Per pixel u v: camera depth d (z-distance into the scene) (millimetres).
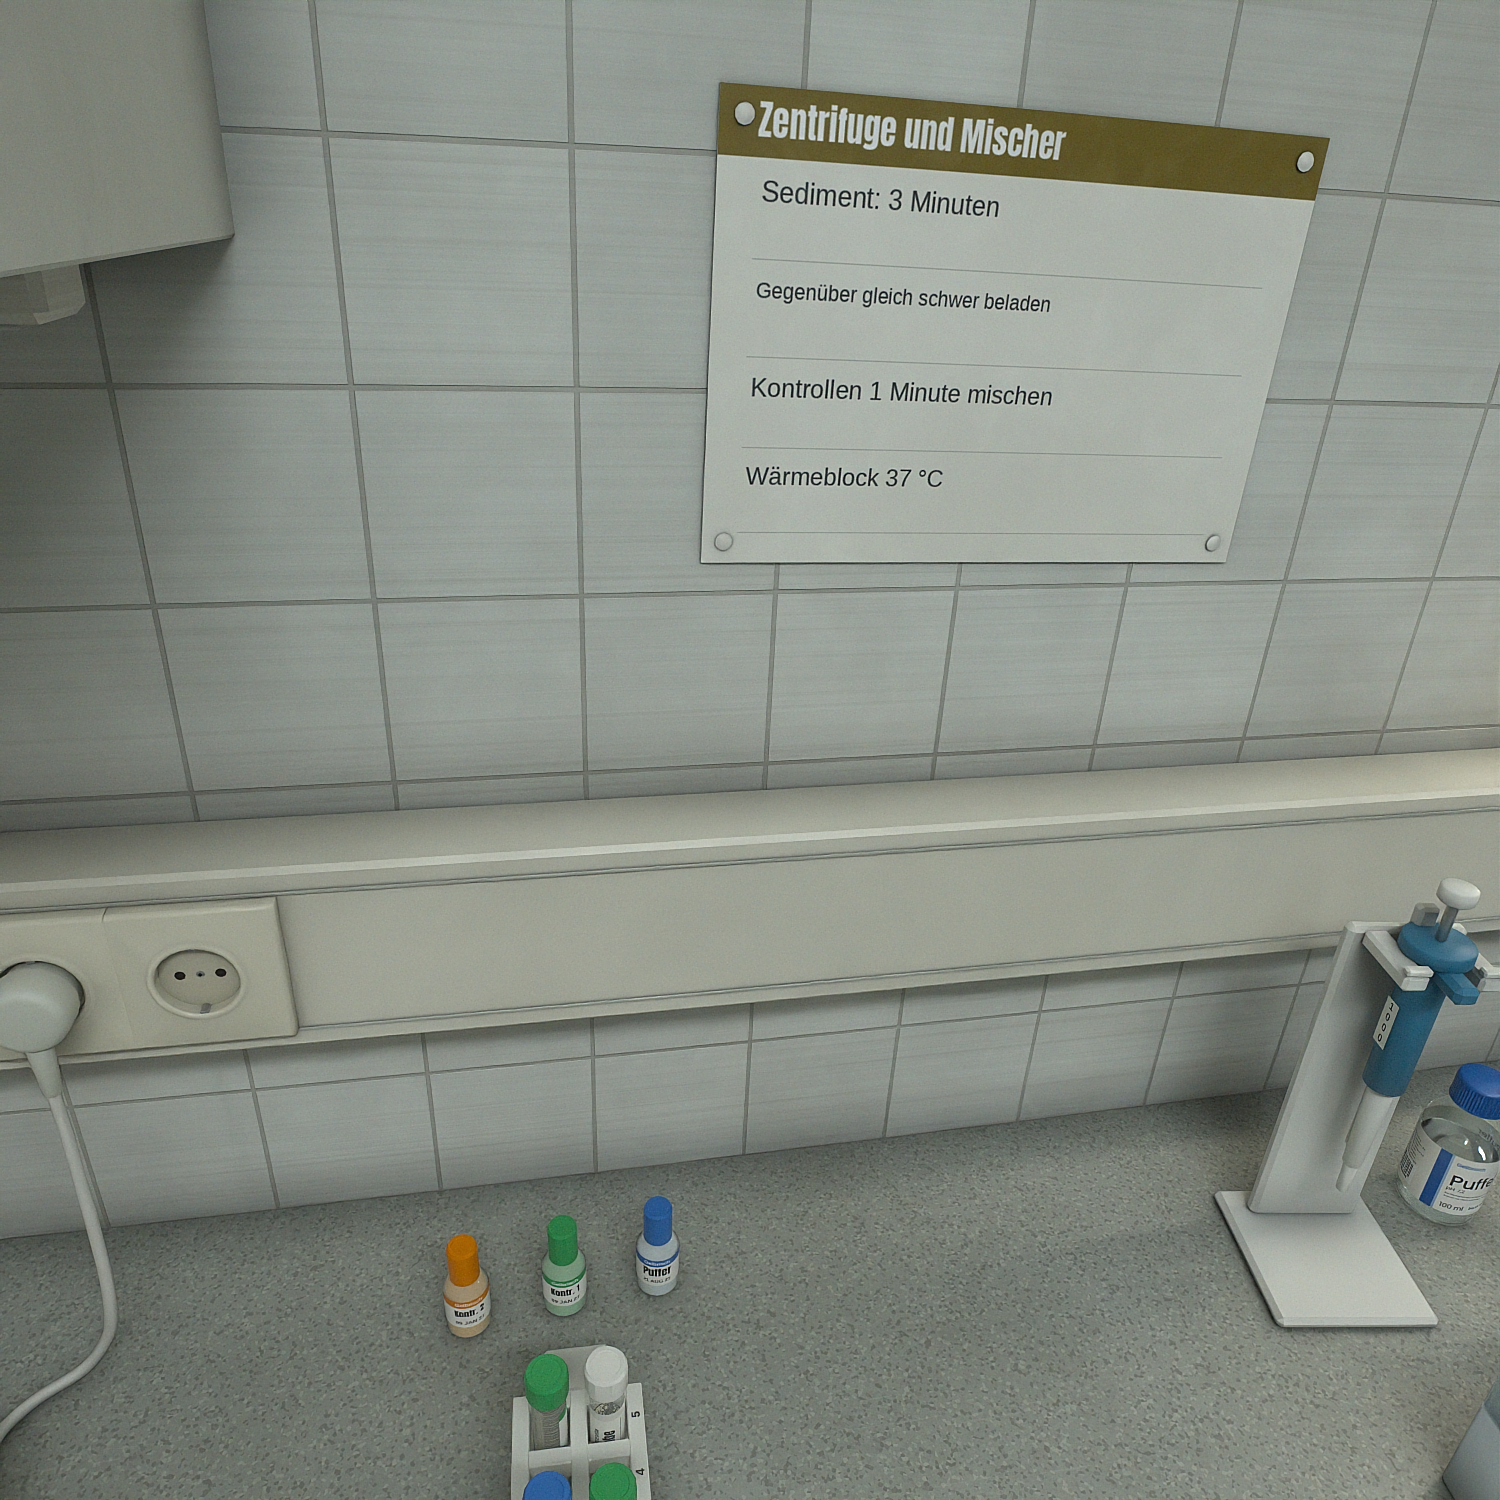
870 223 503
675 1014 689
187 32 398
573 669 574
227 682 542
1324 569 636
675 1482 559
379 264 474
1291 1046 816
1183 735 669
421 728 572
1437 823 668
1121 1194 738
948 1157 762
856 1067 739
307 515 514
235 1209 691
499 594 549
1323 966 784
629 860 568
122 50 327
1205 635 640
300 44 434
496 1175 720
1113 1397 609
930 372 539
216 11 424
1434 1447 589
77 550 501
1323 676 670
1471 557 652
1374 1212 732
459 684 566
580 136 467
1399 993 607
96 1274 650
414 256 475
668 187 482
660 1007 614
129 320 465
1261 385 575
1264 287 552
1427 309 576
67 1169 653
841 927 614
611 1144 727
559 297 494
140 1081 635
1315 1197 710
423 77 447
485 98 454
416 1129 690
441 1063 671
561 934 580
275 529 514
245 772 564
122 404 479
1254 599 636
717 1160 751
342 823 573
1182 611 630
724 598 573
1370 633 662
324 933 552
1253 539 618
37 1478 544
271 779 569
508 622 556
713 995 618
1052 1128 790
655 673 584
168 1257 663
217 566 517
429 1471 558
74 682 528
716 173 482
